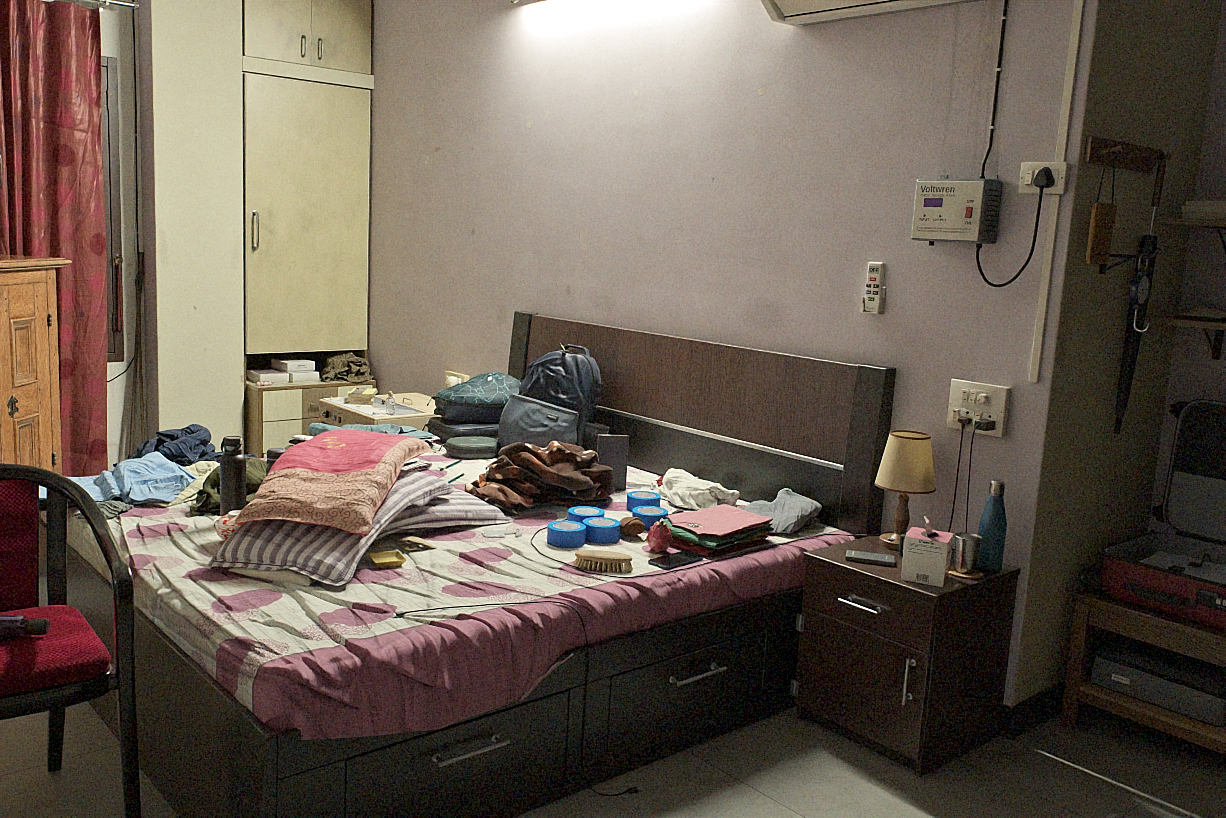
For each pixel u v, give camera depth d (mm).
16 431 4260
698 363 3909
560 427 4104
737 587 3008
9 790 2590
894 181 3305
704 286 3952
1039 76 2935
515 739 2529
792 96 3583
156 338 5188
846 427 3411
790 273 3640
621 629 2729
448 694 2363
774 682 3166
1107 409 3228
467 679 2402
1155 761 3041
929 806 2731
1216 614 2886
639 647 2760
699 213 3946
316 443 3083
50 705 2197
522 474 3433
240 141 5291
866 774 2877
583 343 4406
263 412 5460
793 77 3575
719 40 3815
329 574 2648
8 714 2154
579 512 3348
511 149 4807
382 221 5736
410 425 4731
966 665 2947
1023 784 2869
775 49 3625
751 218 3756
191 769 2423
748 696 3093
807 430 3528
